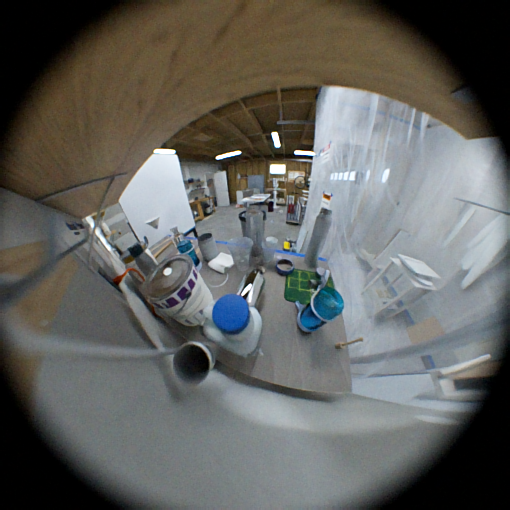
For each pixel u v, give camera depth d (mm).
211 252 517
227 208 5338
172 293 176
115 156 71
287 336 247
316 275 403
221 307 101
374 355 139
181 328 267
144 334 137
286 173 4400
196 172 3670
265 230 2803
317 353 191
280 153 3830
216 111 962
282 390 184
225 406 72
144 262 268
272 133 1653
